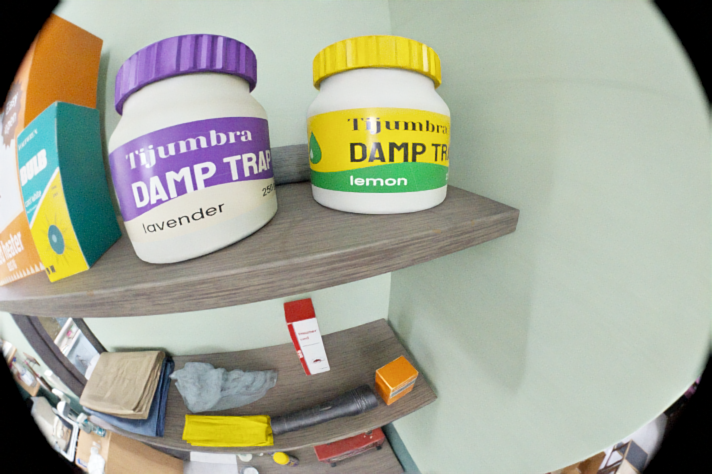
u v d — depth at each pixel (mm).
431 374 292
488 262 175
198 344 306
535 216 122
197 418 181
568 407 70
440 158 114
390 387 232
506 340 153
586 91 56
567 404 72
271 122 230
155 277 63
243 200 89
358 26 207
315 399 267
